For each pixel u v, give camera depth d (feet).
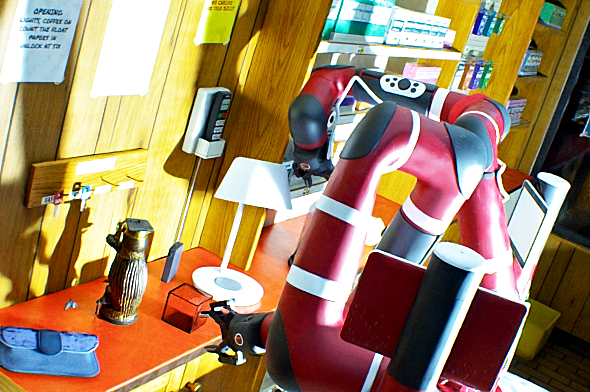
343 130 9.301
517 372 13.902
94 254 6.229
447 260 3.733
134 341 5.662
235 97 7.054
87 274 6.257
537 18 12.319
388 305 4.034
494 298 3.908
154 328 5.917
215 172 7.299
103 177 5.834
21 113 4.943
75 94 5.299
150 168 6.403
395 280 3.995
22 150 5.086
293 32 6.780
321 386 4.238
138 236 5.661
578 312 15.341
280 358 4.291
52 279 5.900
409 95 6.116
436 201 4.541
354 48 7.359
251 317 5.083
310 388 4.265
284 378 4.302
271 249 8.039
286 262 7.840
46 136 5.226
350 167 4.277
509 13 12.519
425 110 6.084
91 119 5.545
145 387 5.554
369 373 4.192
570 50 14.739
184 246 7.374
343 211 4.249
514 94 15.189
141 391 5.528
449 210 4.576
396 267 3.981
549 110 15.096
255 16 6.778
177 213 7.034
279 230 8.604
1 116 4.806
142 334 5.785
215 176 7.329
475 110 5.703
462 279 3.732
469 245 5.714
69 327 5.567
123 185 6.083
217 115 6.558
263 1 6.784
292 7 6.751
